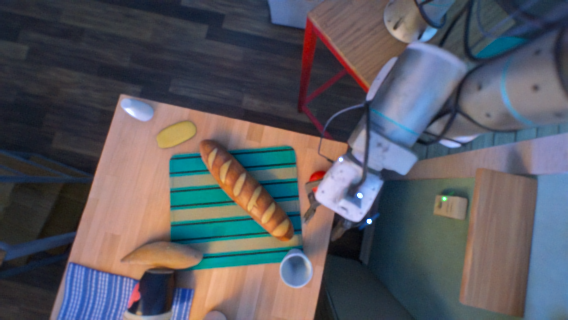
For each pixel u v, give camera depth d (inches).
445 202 29.88
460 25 26.63
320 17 26.59
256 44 63.88
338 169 17.07
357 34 26.40
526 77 10.41
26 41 63.41
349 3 26.81
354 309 32.02
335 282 40.33
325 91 62.58
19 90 61.89
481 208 20.56
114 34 63.85
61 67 62.69
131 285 23.21
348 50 26.18
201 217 23.98
